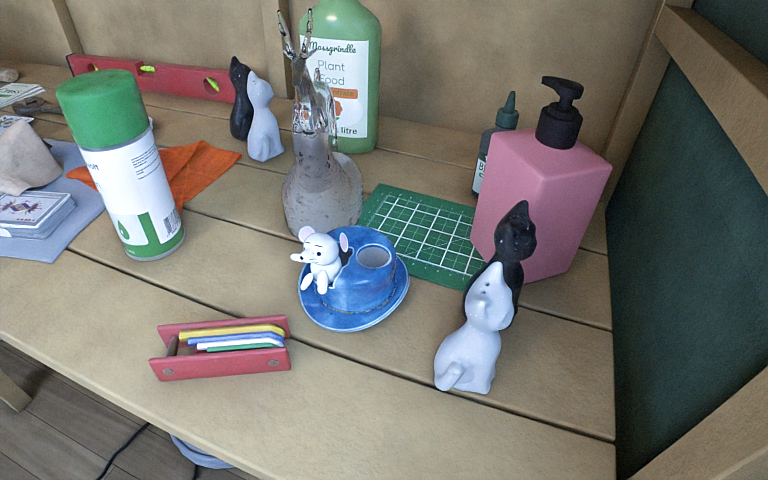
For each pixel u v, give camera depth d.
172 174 0.512
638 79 0.504
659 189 0.431
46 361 0.325
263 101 0.507
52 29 0.861
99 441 1.070
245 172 0.535
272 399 0.304
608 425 0.291
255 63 0.737
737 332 0.238
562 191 0.323
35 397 1.153
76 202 0.478
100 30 0.814
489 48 0.581
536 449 0.279
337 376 0.321
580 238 0.375
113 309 0.361
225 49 0.740
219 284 0.389
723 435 0.179
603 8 0.495
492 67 0.597
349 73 0.494
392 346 0.344
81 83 0.312
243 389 0.309
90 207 0.470
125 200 0.360
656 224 0.417
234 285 0.389
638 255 0.448
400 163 0.560
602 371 0.327
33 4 0.834
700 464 0.189
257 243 0.433
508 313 0.253
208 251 0.422
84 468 1.013
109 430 1.096
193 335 0.314
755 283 0.233
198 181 0.514
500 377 0.323
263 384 0.313
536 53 0.561
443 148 0.595
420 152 0.584
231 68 0.542
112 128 0.317
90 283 0.383
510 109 0.425
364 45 0.472
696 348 0.280
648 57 0.484
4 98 0.712
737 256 0.258
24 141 0.477
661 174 0.434
